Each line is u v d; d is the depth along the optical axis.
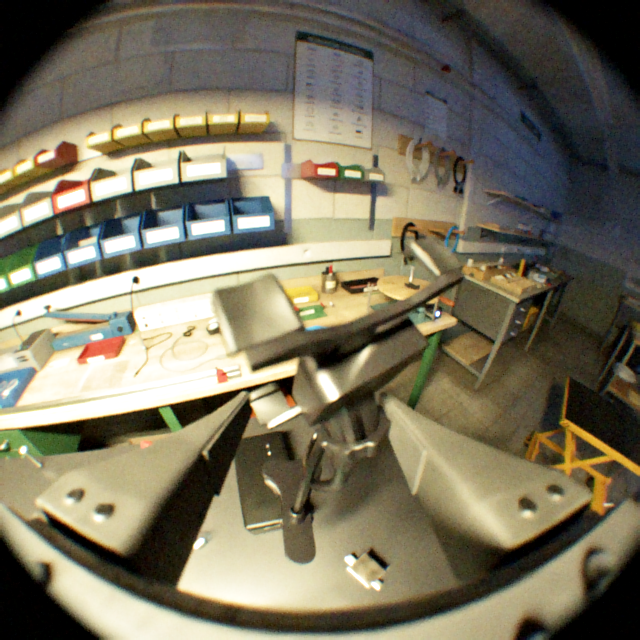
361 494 0.404
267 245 1.066
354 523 0.349
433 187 1.293
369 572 0.246
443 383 1.840
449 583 0.218
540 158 1.671
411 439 0.065
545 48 0.497
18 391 0.373
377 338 0.064
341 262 1.281
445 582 0.222
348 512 0.369
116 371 0.598
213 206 0.860
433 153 1.149
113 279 0.756
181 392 0.564
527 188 1.769
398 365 0.066
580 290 2.605
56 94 0.277
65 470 0.305
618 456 0.436
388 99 0.905
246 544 0.299
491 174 1.455
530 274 1.764
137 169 0.525
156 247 0.840
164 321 0.854
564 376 1.759
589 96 0.659
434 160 1.111
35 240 0.515
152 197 0.738
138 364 0.643
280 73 0.678
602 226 1.977
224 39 0.495
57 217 0.512
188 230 0.678
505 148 1.388
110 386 0.537
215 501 0.366
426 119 1.034
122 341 0.720
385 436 0.086
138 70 0.425
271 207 0.790
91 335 0.698
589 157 1.692
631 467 0.363
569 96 0.837
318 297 1.136
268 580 0.243
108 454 0.393
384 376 0.069
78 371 0.563
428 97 0.960
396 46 0.695
